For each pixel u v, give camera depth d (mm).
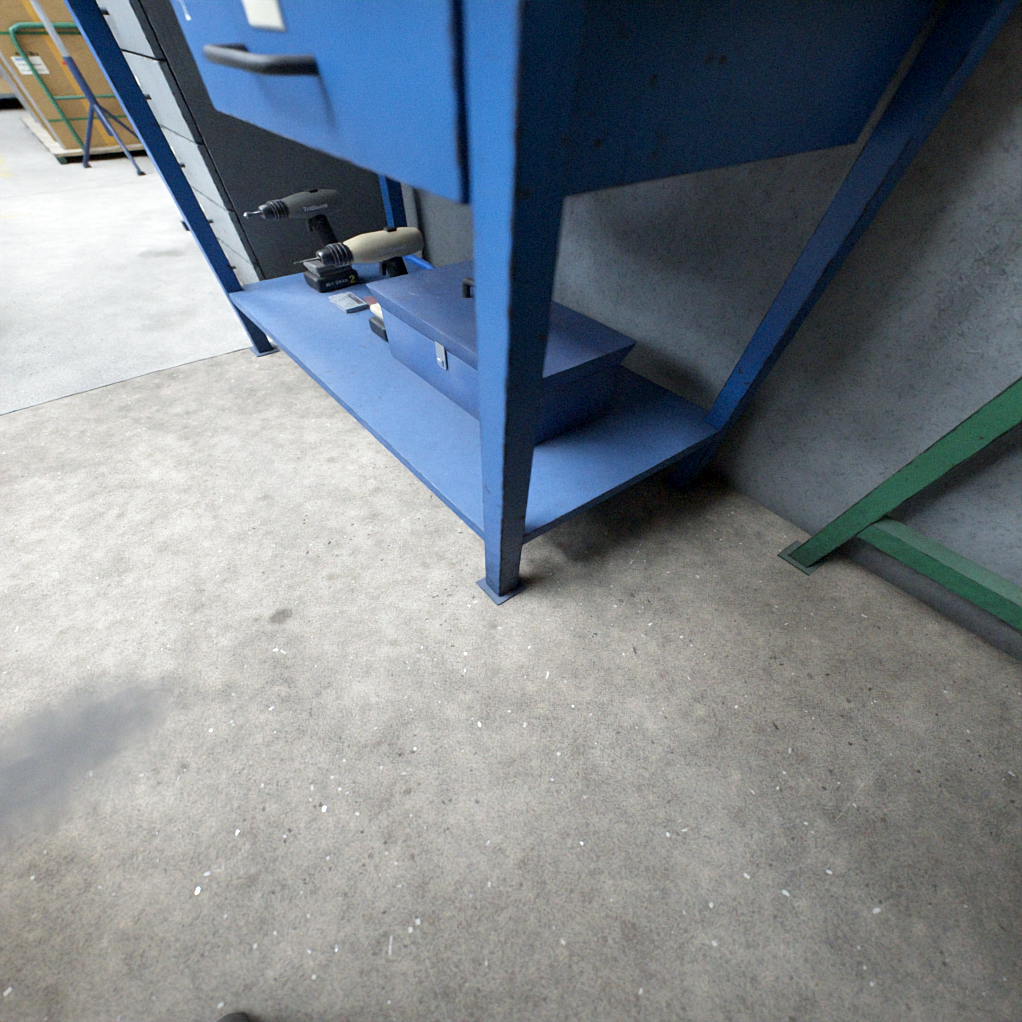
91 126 2441
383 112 277
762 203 629
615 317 940
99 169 2572
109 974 468
